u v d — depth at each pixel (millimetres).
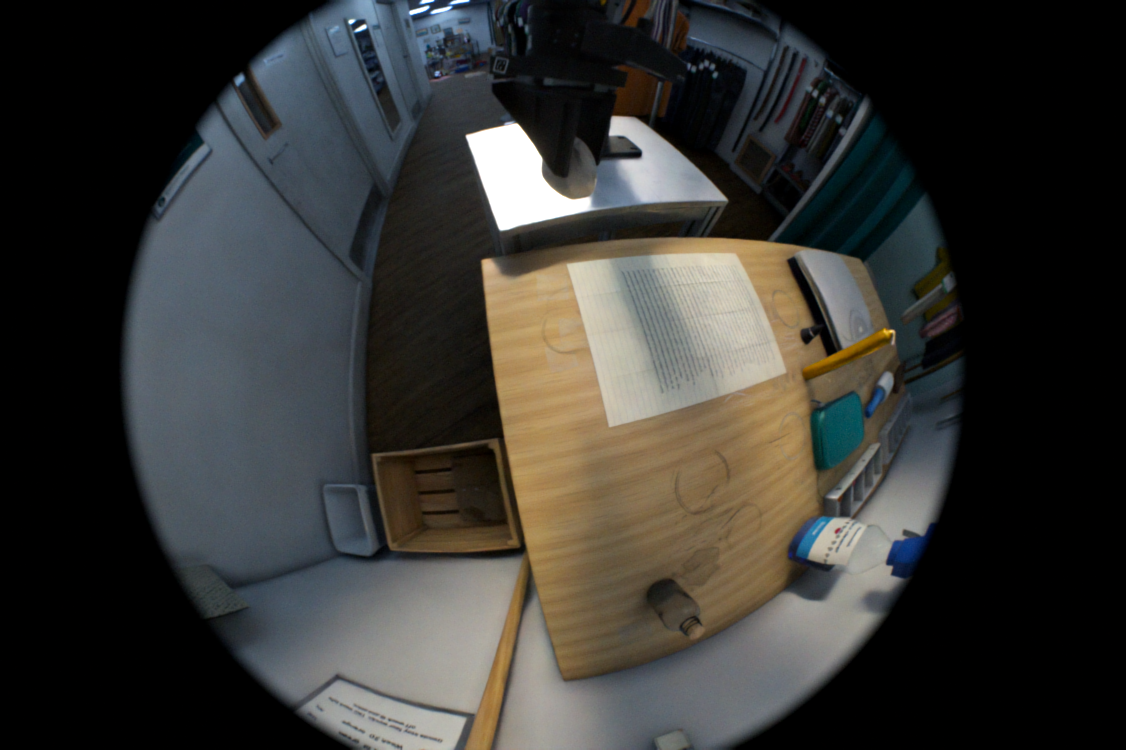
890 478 173
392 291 1337
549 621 216
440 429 1122
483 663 229
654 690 125
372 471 1068
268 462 494
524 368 301
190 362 233
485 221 1450
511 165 361
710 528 240
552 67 94
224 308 368
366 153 1175
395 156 1634
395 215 1533
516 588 439
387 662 186
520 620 363
